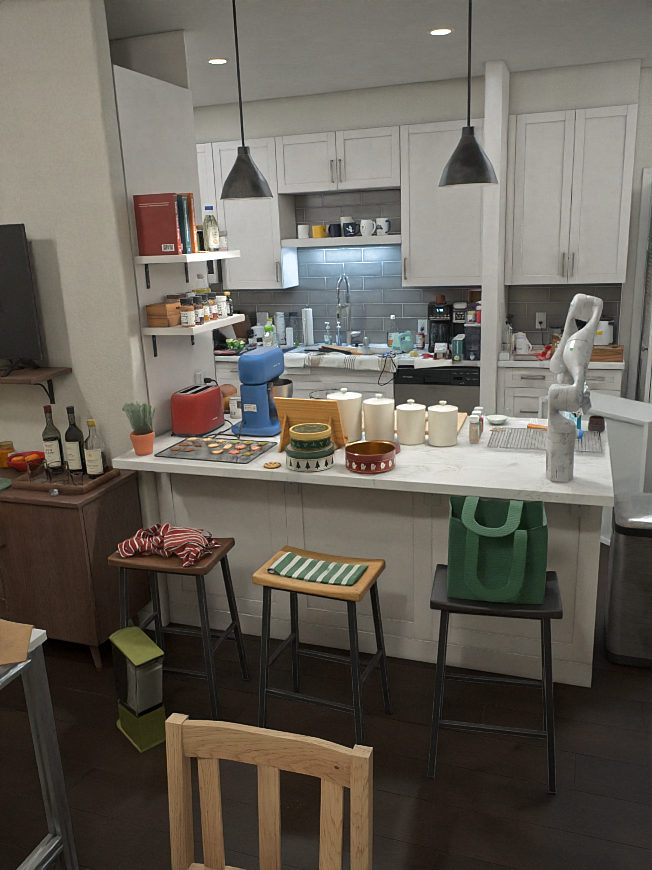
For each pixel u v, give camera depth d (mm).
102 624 3014
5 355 3104
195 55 3807
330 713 2769
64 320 3124
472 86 4670
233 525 3223
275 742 1348
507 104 4557
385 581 3045
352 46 3761
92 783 2463
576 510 2684
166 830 2254
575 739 2573
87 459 3046
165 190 3247
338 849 1348
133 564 2650
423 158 4869
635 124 4406
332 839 1348
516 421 3275
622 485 3964
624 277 4652
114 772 2510
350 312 5581
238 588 3306
